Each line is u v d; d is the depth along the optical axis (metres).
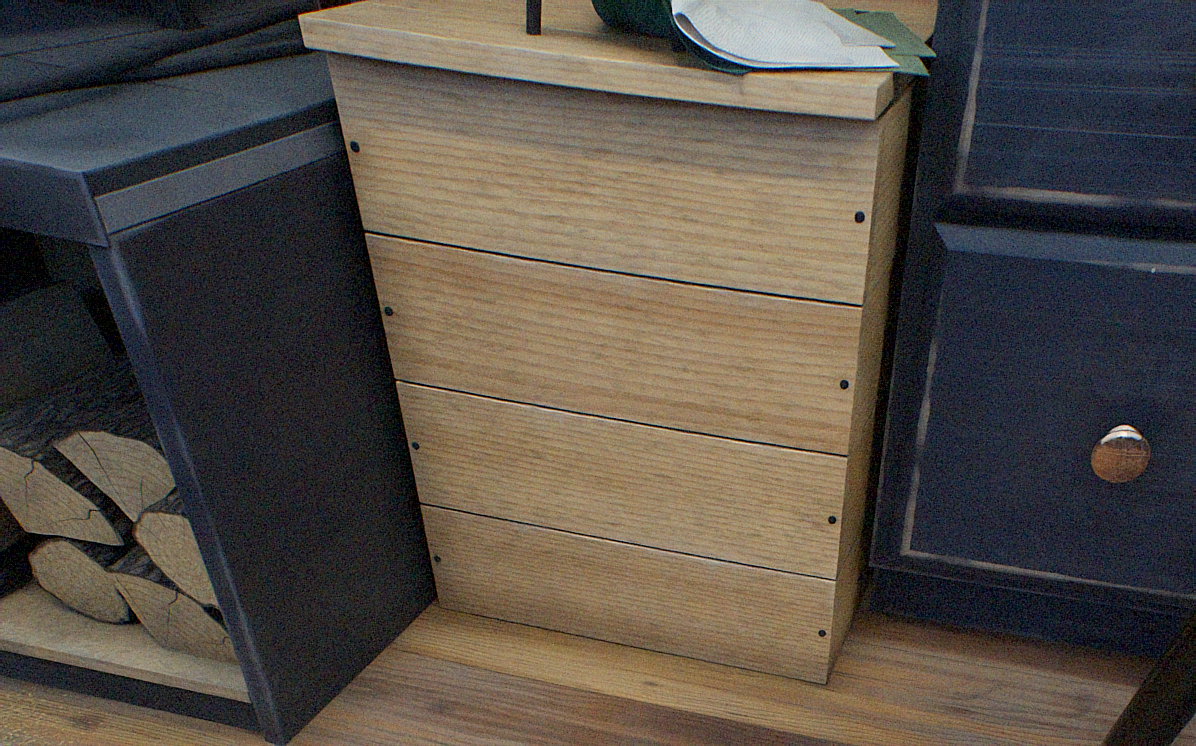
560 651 1.011
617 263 0.809
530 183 0.795
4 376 0.951
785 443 0.854
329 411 0.866
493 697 0.954
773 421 0.846
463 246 0.837
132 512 0.864
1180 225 0.774
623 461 0.904
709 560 0.938
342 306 0.860
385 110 0.796
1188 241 0.782
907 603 1.068
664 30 0.758
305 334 0.826
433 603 1.065
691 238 0.784
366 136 0.811
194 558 0.826
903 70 0.715
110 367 0.950
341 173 0.836
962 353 0.855
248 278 0.765
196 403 0.740
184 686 0.883
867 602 1.094
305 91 0.829
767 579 0.932
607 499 0.930
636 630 1.006
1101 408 0.851
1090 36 0.725
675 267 0.799
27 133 0.690
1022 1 0.724
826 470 0.857
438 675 0.976
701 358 0.833
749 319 0.805
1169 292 0.794
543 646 1.016
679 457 0.887
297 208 0.798
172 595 0.858
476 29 0.764
